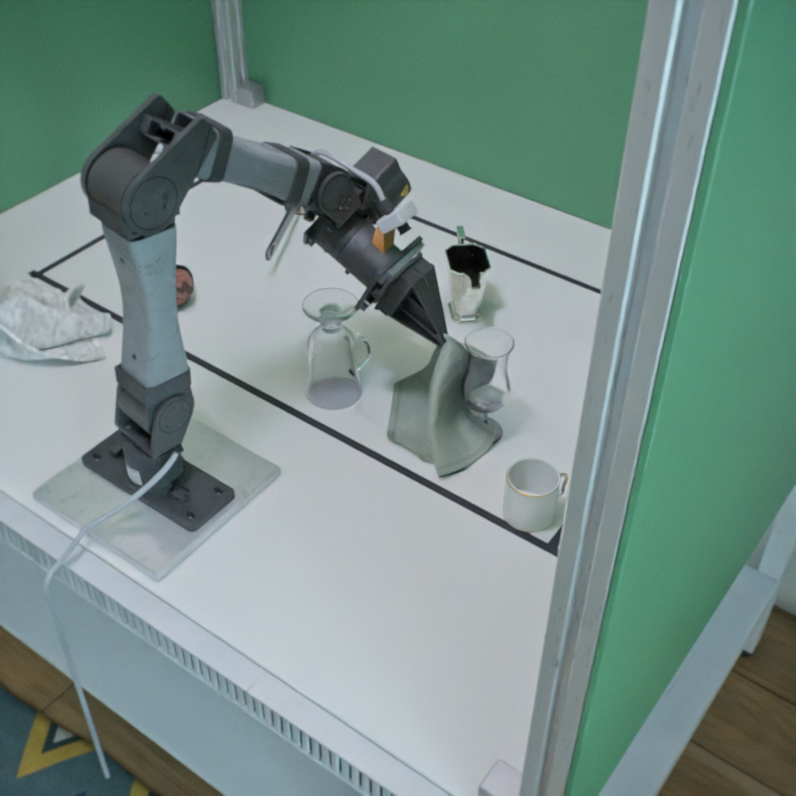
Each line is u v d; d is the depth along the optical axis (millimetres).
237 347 1492
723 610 1798
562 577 727
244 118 2001
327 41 1874
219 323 1532
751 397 815
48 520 1249
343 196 1225
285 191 1160
